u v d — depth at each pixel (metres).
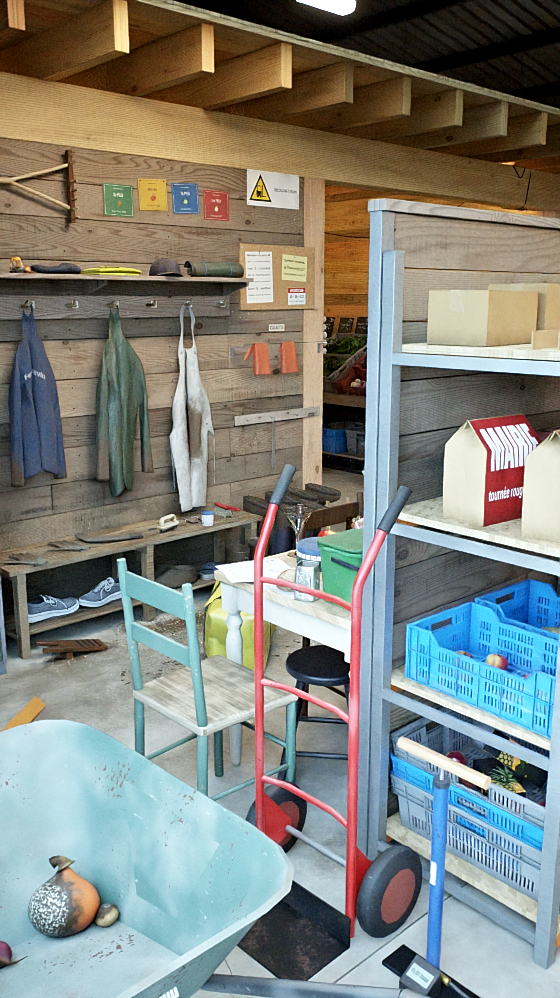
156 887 1.799
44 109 4.091
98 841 1.966
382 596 2.415
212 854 1.724
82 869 1.955
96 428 4.449
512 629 2.525
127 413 4.540
